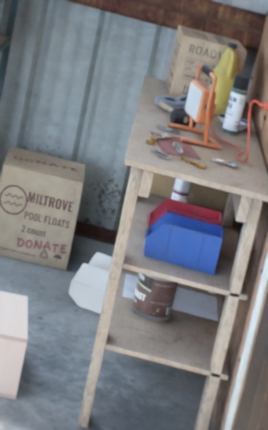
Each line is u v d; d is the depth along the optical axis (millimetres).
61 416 4219
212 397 4134
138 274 4911
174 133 4515
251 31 5865
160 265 4119
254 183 4053
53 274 5608
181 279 4039
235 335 4293
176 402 4578
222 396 4300
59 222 5627
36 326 4948
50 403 4295
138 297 4452
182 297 4774
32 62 6130
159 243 4162
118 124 6180
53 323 5026
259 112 5144
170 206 4472
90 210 6301
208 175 3993
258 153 4561
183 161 4101
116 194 6268
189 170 3993
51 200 5600
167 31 6077
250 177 4126
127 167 6234
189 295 4819
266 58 5353
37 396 4323
